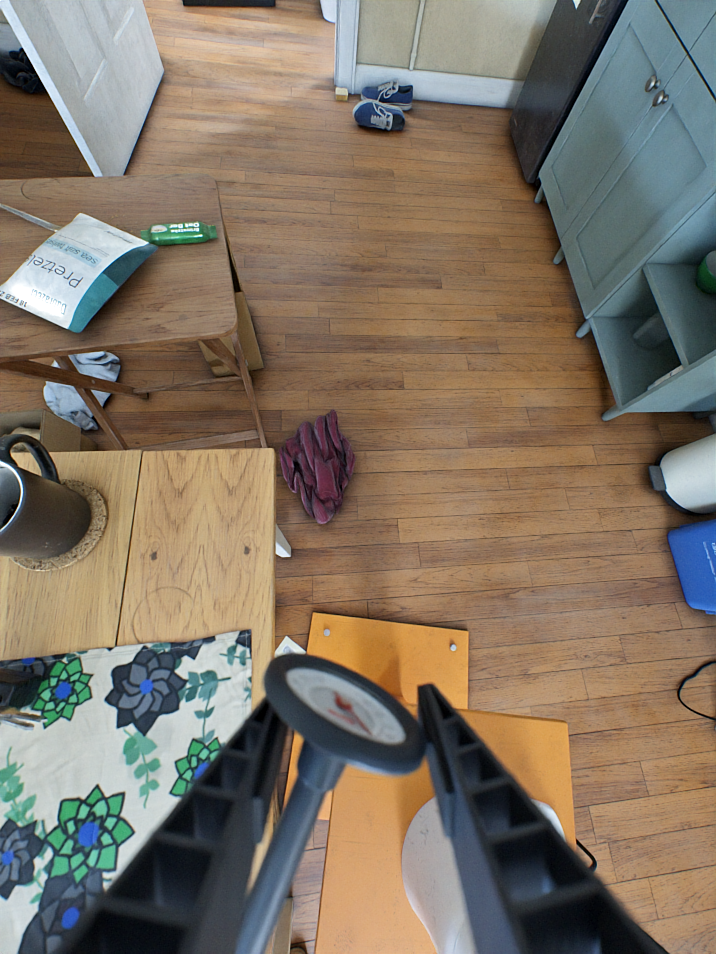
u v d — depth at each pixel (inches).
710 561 43.77
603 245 52.27
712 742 41.93
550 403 54.94
